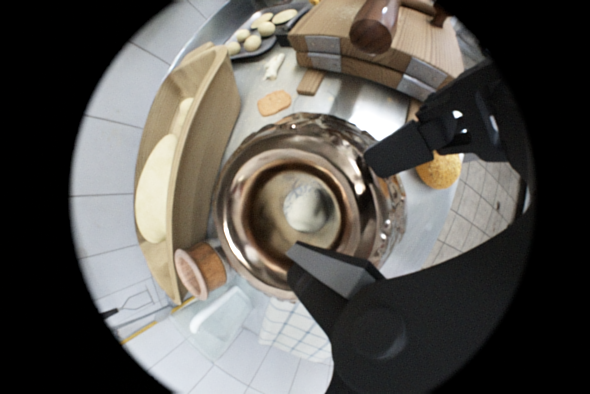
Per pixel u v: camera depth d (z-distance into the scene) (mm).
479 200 653
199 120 120
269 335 202
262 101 187
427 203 140
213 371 227
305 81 162
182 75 148
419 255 144
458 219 741
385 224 80
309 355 188
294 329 194
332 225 125
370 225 77
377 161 72
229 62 112
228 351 366
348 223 87
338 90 162
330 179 89
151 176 155
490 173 583
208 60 116
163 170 169
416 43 62
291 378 323
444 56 53
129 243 212
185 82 169
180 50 151
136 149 190
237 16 179
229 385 193
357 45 53
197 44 168
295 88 178
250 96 200
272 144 91
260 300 214
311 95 170
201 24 134
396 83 118
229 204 108
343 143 82
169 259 131
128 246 208
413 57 69
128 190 196
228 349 377
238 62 209
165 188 171
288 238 156
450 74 57
